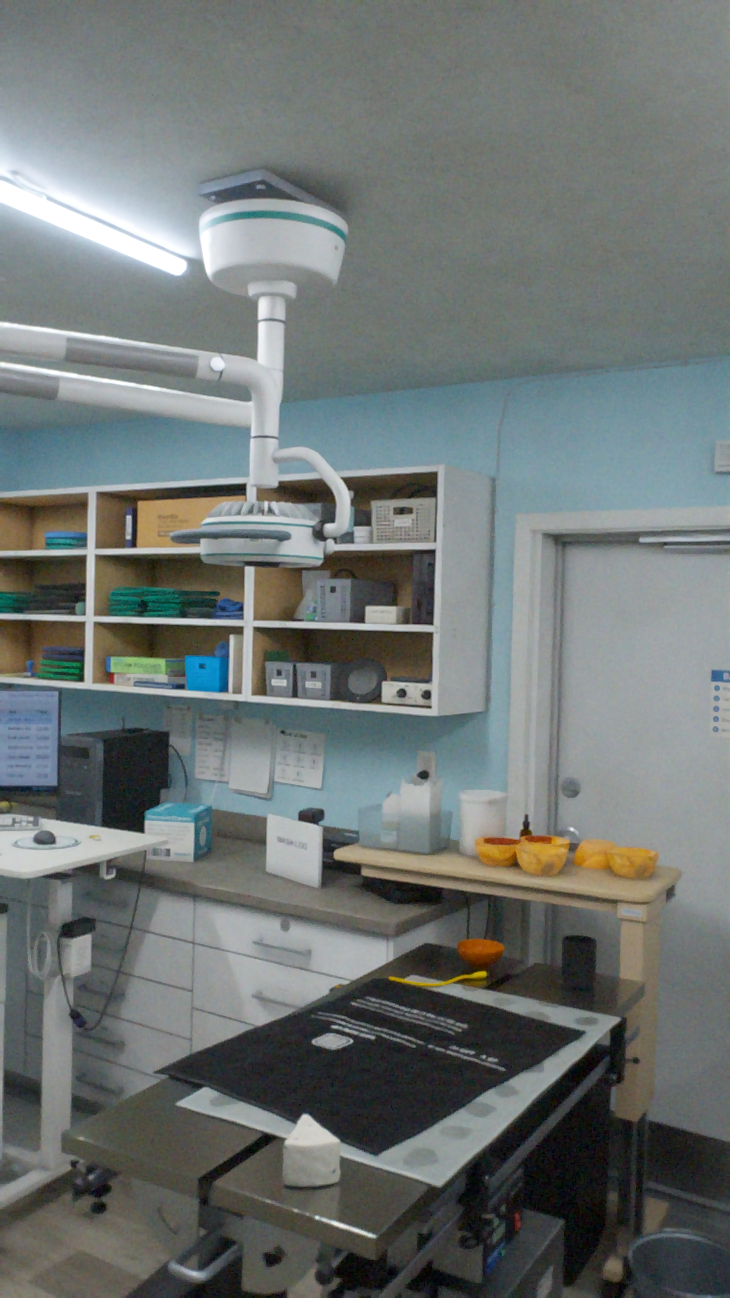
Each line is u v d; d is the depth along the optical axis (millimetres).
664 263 2420
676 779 3443
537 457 3535
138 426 4491
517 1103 2063
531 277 2542
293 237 1992
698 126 1759
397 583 3816
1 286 2721
